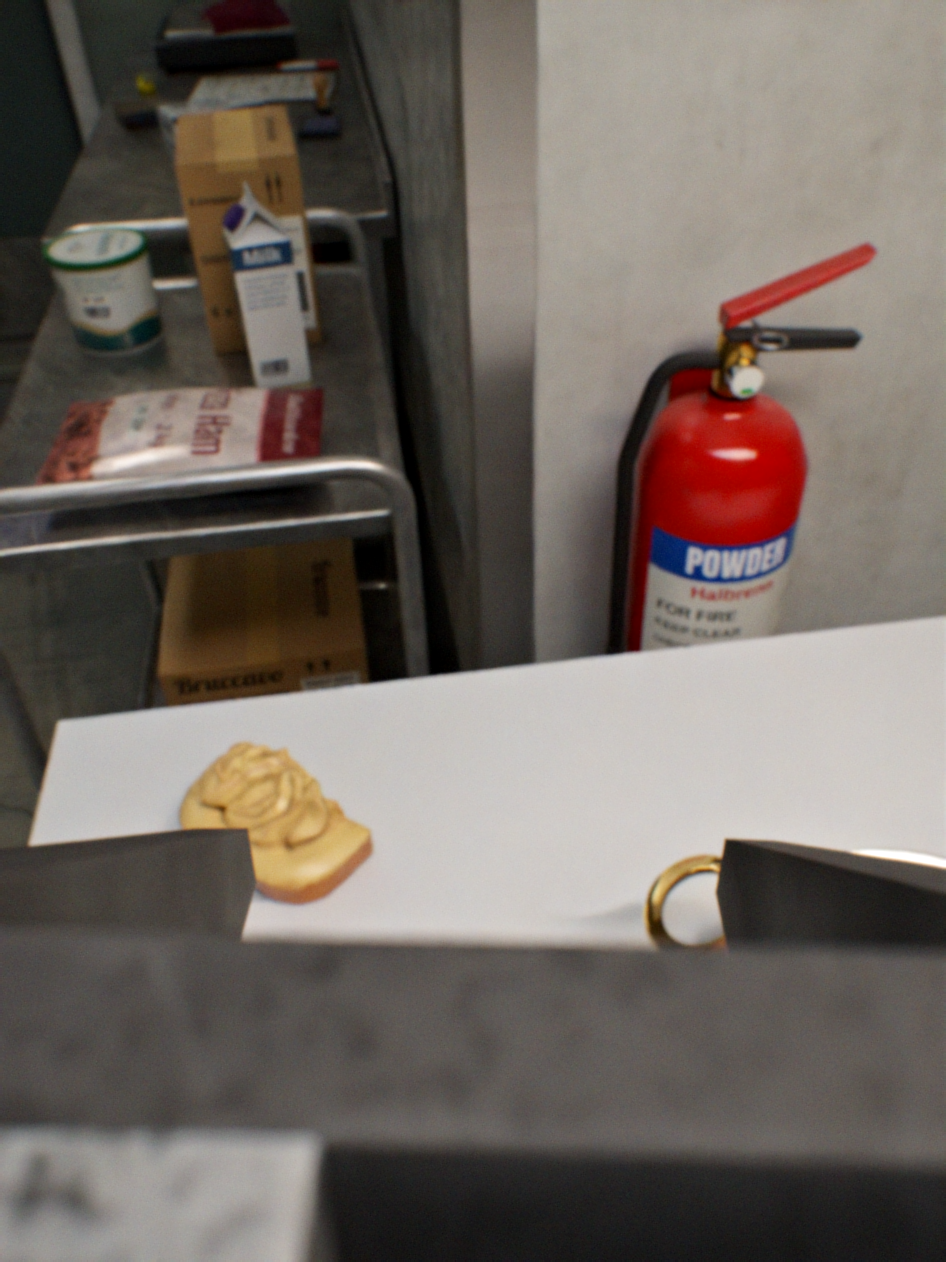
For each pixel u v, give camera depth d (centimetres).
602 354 94.1
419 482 203.3
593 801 67.8
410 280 162.1
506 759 70.9
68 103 296.4
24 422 128.4
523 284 88.7
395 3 129.3
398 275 192.6
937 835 64.9
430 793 68.8
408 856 65.0
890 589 117.9
